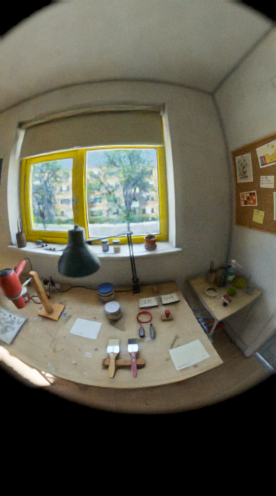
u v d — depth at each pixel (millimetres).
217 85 708
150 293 643
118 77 687
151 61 548
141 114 832
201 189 805
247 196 676
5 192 578
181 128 785
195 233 799
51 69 415
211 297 538
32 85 465
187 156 789
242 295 470
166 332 343
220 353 365
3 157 563
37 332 198
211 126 826
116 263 720
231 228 848
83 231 326
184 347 247
